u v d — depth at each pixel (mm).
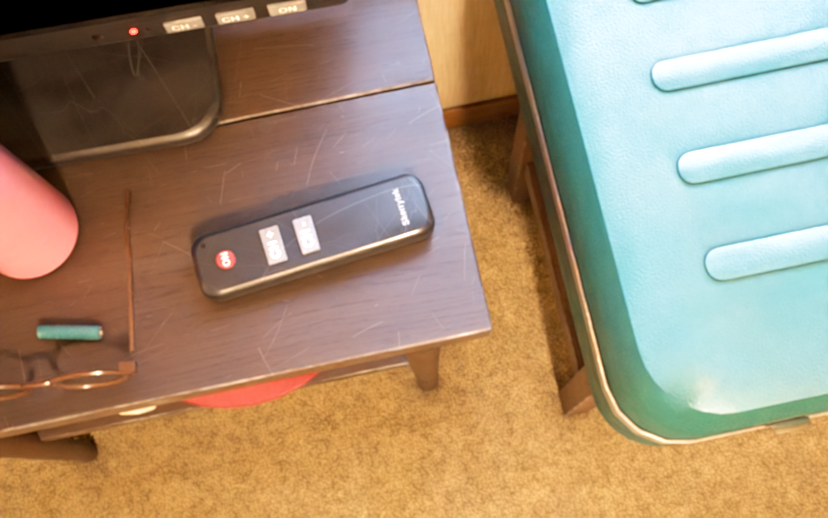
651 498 1276
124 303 712
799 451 1285
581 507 1275
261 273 692
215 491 1290
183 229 724
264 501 1285
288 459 1297
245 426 1308
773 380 609
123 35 693
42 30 667
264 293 712
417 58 750
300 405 1312
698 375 611
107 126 726
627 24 661
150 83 733
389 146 735
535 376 1314
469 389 1312
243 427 1307
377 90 745
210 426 1309
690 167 635
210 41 741
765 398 610
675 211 631
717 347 611
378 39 754
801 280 619
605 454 1290
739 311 616
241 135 739
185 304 711
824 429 1291
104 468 1299
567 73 663
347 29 757
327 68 750
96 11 655
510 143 1389
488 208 1368
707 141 641
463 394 1311
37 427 703
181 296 712
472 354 1323
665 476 1282
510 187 1351
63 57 739
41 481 1297
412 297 709
